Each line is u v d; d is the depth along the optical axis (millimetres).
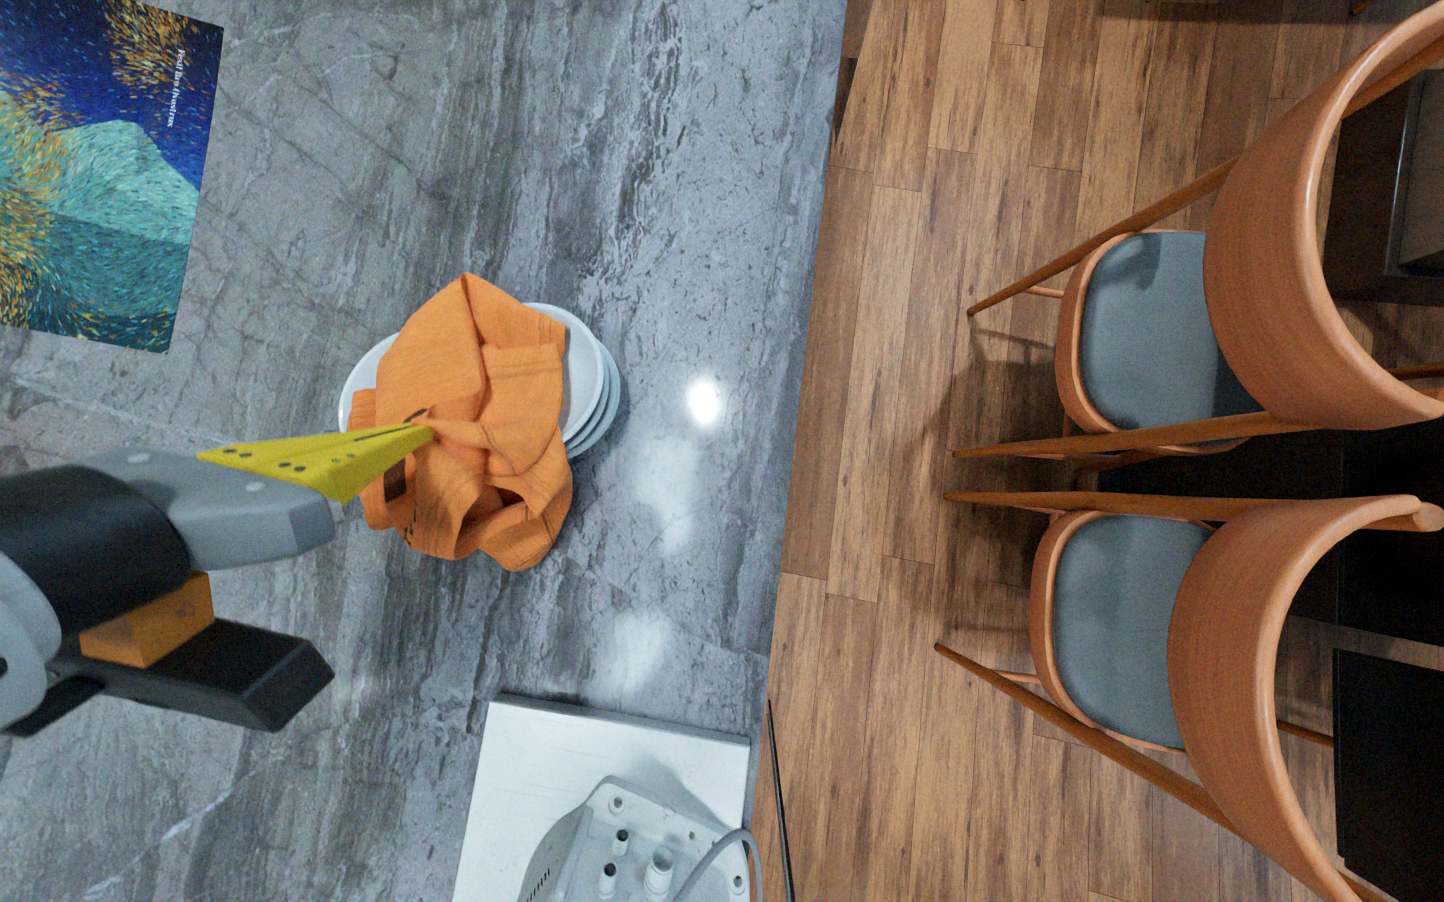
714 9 447
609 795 374
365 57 445
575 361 372
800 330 426
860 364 1333
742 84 442
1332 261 1323
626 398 423
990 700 1268
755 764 400
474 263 432
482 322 354
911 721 1265
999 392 1325
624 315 428
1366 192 1288
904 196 1366
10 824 403
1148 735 823
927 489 1307
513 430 327
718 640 407
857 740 1262
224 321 429
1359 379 542
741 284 429
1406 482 839
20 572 154
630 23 447
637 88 443
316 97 443
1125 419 863
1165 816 1248
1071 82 1384
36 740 407
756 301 428
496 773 385
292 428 422
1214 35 1388
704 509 415
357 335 428
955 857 1242
